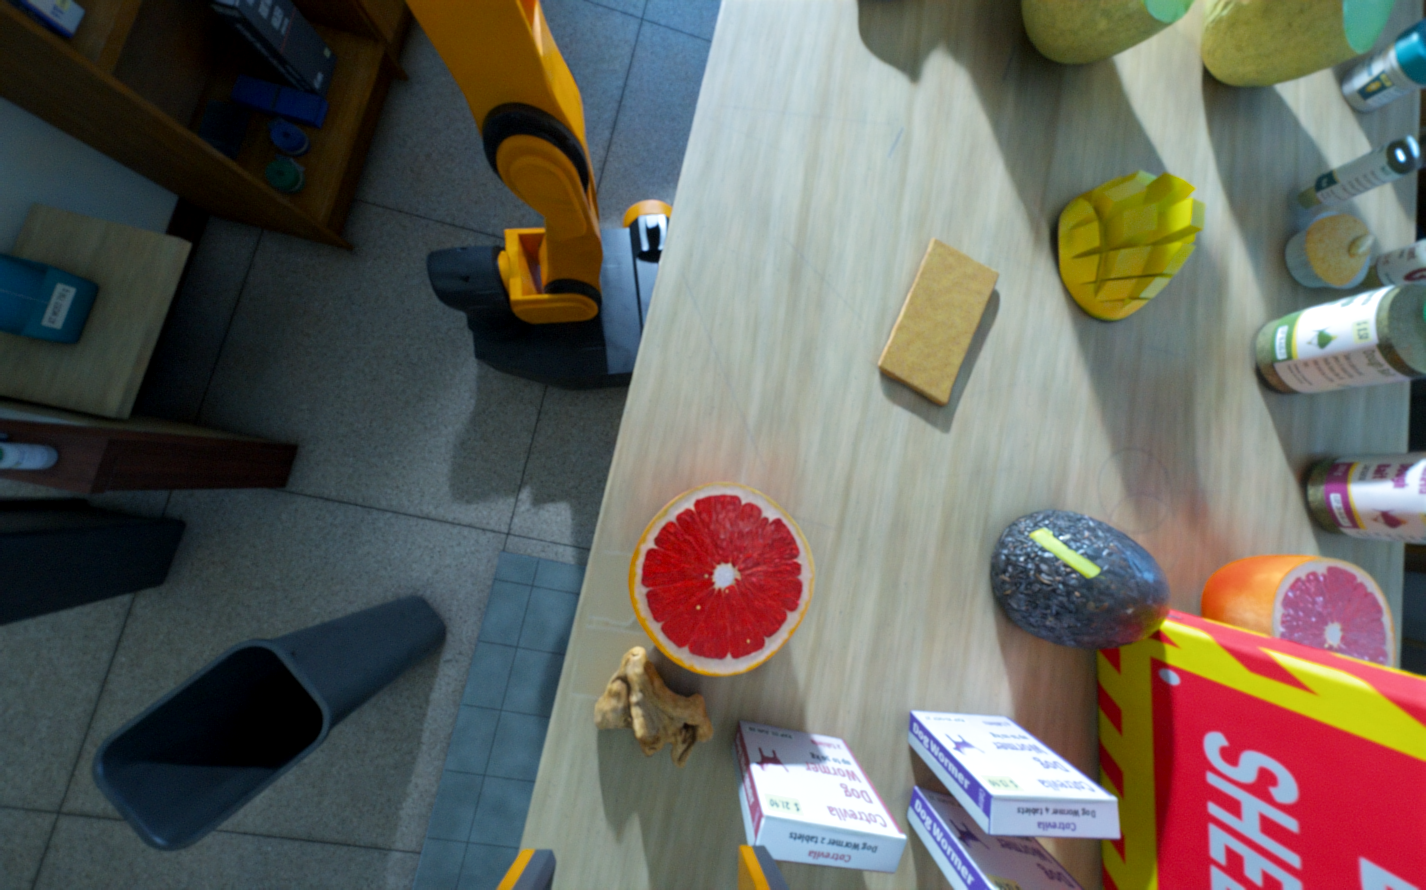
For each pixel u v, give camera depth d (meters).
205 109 0.915
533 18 0.370
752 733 0.207
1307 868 0.159
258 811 0.907
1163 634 0.211
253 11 0.787
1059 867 0.196
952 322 0.245
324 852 0.916
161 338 0.950
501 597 0.998
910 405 0.243
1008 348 0.254
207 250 0.982
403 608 0.890
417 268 1.038
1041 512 0.232
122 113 0.653
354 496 0.979
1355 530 0.254
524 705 0.985
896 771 0.225
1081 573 0.196
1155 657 0.214
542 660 0.998
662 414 0.224
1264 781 0.172
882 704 0.227
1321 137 0.299
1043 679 0.240
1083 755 0.239
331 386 0.992
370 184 1.040
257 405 0.969
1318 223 0.275
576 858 0.202
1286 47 0.242
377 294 1.021
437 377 1.023
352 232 1.025
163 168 0.805
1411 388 1.030
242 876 0.894
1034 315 0.258
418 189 1.053
